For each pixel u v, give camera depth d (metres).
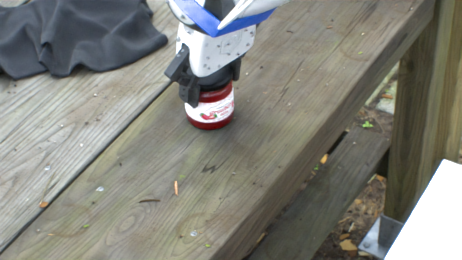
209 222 1.269
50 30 1.486
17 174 1.338
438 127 2.125
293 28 1.537
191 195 1.303
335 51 1.496
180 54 1.268
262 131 1.382
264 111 1.409
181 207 1.289
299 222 1.978
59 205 1.297
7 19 1.556
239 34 1.282
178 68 1.270
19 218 1.283
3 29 1.542
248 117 1.402
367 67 1.470
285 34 1.528
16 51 1.505
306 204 2.011
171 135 1.381
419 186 2.097
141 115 1.411
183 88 1.326
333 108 1.410
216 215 1.277
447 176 1.285
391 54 1.537
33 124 1.405
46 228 1.270
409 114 1.970
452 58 1.989
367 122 2.547
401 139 2.024
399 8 1.565
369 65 1.473
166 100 1.431
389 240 2.233
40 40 1.495
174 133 1.384
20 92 1.453
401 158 2.058
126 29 1.515
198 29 1.066
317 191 2.034
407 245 1.208
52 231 1.266
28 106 1.432
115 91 1.448
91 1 1.557
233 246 1.274
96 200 1.301
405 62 1.893
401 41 1.556
